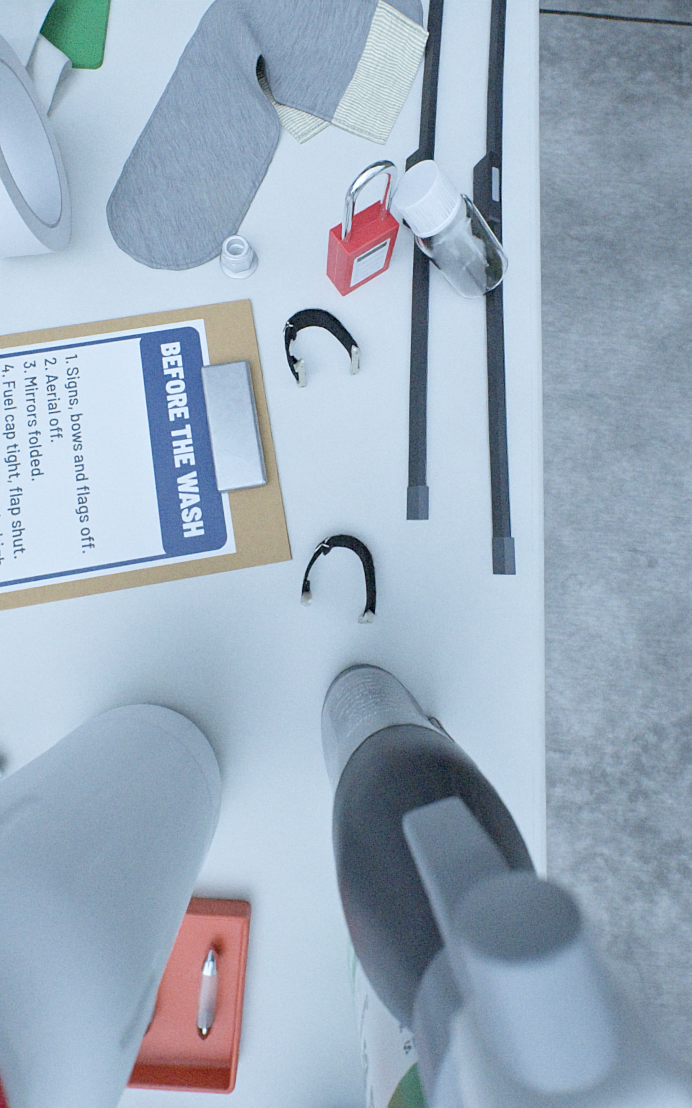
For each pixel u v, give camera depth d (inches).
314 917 10.74
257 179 13.86
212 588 11.92
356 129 14.26
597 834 37.93
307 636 11.79
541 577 12.33
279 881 10.84
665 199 48.15
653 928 36.94
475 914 2.33
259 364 12.81
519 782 11.35
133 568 11.78
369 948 4.96
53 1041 4.44
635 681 39.99
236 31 13.50
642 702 39.73
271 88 13.89
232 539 11.97
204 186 13.77
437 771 5.64
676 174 48.70
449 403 12.94
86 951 4.90
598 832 37.95
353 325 13.25
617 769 38.79
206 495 12.14
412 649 11.81
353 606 11.95
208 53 14.55
